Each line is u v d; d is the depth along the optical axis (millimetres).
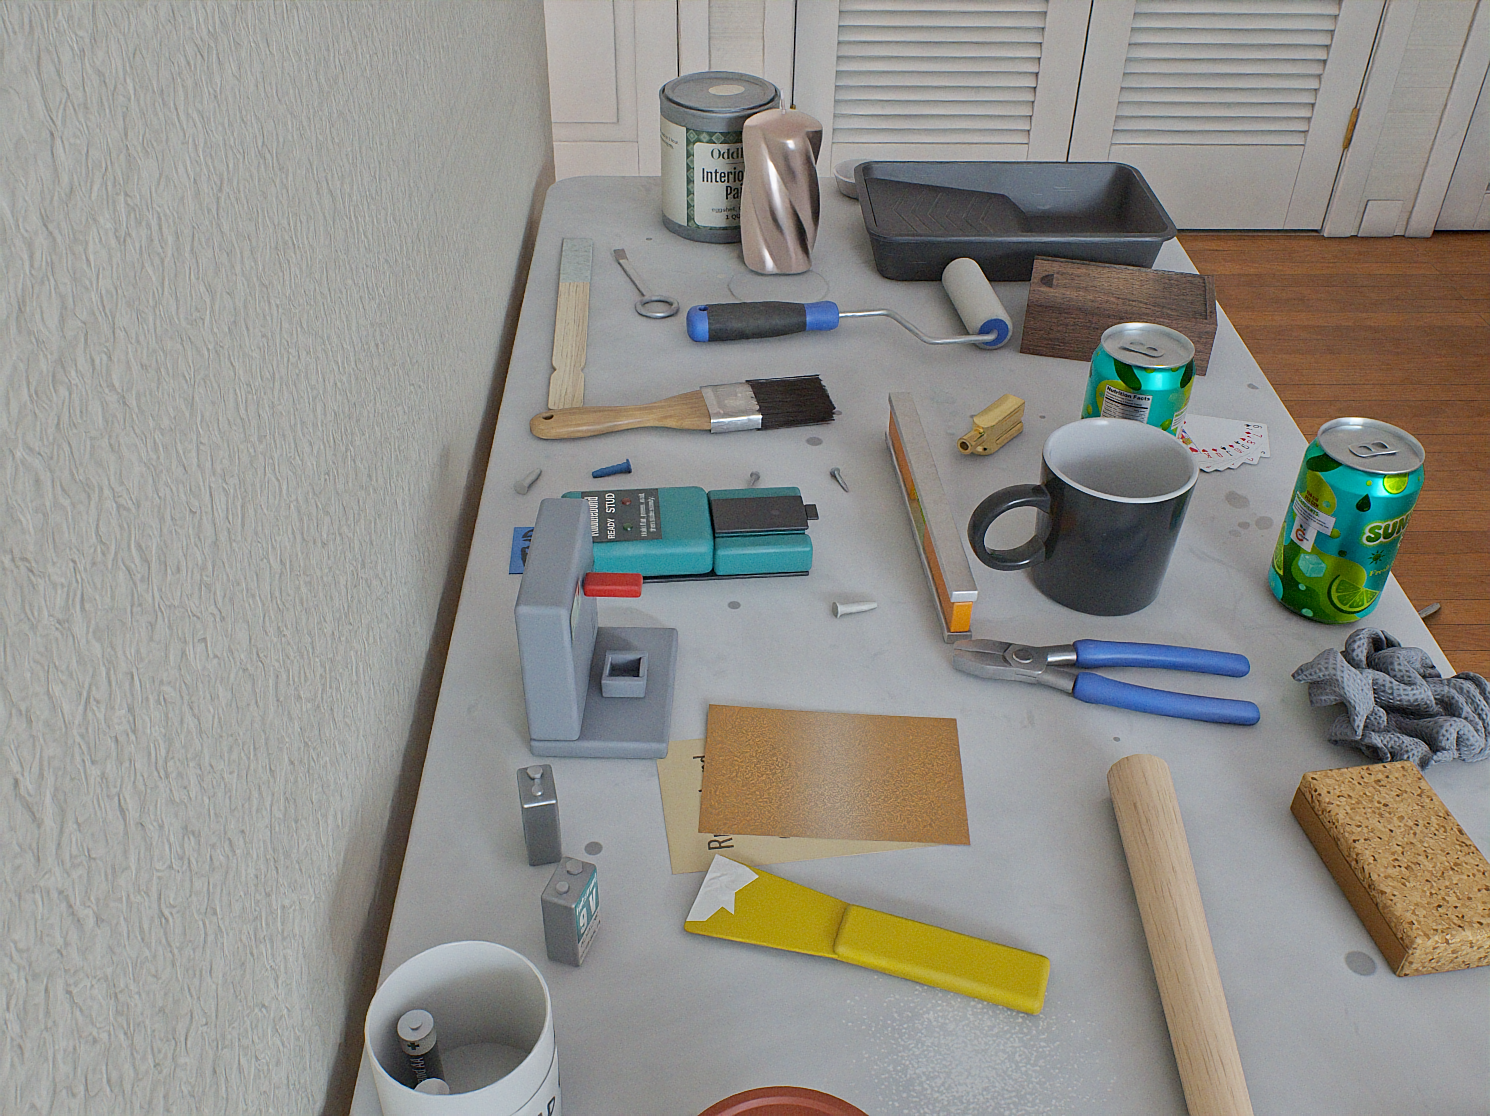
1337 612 852
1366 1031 636
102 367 389
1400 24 2816
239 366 505
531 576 722
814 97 2889
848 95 2898
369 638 702
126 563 405
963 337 1113
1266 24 2834
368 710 699
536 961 659
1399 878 670
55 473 361
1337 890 700
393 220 761
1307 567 845
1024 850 718
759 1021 635
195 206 462
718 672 822
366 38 701
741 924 670
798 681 817
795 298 1205
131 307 409
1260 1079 616
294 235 575
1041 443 1027
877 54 2846
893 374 1104
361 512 687
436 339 884
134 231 412
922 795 745
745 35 2808
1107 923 682
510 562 901
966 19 2815
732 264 1256
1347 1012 644
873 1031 632
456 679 814
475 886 694
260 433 529
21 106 343
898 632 854
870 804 740
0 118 333
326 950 619
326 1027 619
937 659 834
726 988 649
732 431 1033
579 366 1098
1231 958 666
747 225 1222
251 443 519
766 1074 614
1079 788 753
